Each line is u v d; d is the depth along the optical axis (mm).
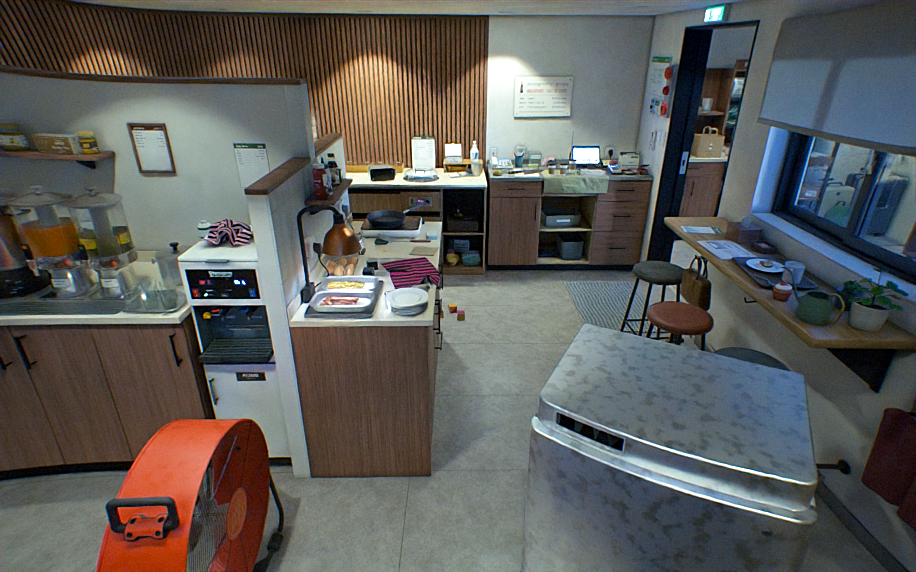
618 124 4860
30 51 4563
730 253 2724
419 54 4587
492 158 4821
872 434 2177
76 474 2582
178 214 2631
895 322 2059
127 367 2296
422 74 4668
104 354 2267
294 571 2098
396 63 4615
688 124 4170
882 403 2125
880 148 2048
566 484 1566
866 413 2200
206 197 2597
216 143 2491
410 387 2338
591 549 1599
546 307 4217
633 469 1432
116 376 2314
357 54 4595
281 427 2487
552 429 1571
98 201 2160
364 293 2338
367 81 4670
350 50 4566
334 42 4539
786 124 2601
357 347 2247
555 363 3467
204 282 2170
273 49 4569
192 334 2295
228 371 2353
